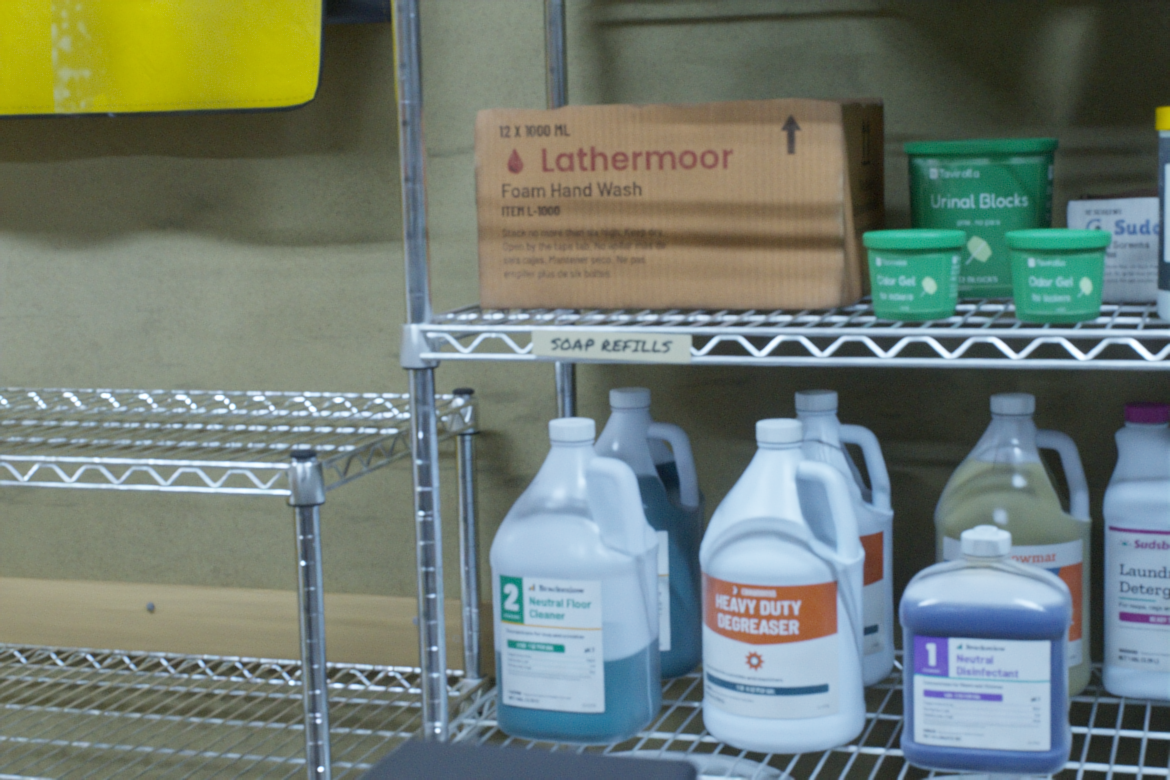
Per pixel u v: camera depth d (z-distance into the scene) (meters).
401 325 1.839
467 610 2.325
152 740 2.547
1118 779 2.182
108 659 2.513
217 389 2.449
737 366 2.246
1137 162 2.086
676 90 2.223
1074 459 1.998
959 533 1.986
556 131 1.909
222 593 2.465
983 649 1.764
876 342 2.195
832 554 1.860
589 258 1.917
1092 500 2.148
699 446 2.273
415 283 1.828
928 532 2.207
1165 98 2.069
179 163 2.421
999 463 1.984
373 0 2.288
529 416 2.330
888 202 2.169
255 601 2.452
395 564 2.409
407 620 2.393
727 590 1.853
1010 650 1.758
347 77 2.340
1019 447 1.988
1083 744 2.188
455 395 2.293
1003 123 2.121
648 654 1.934
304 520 1.902
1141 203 1.836
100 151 2.452
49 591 2.540
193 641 2.487
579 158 1.906
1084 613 2.003
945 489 2.035
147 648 2.508
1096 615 2.164
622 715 1.890
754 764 2.100
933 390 2.183
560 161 1.912
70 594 2.531
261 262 2.407
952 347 2.170
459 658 2.380
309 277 2.390
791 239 1.859
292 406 2.421
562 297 1.930
